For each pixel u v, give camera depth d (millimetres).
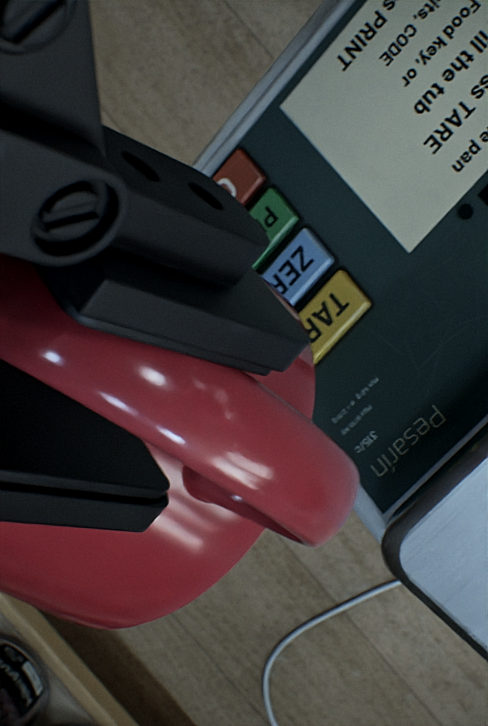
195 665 1505
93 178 111
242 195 398
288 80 395
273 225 390
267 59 1273
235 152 401
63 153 107
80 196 112
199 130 1315
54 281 125
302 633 1451
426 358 358
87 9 104
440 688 1421
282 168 393
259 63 1277
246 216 148
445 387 354
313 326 378
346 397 373
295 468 153
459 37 359
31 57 104
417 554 337
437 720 1434
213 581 209
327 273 380
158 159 140
